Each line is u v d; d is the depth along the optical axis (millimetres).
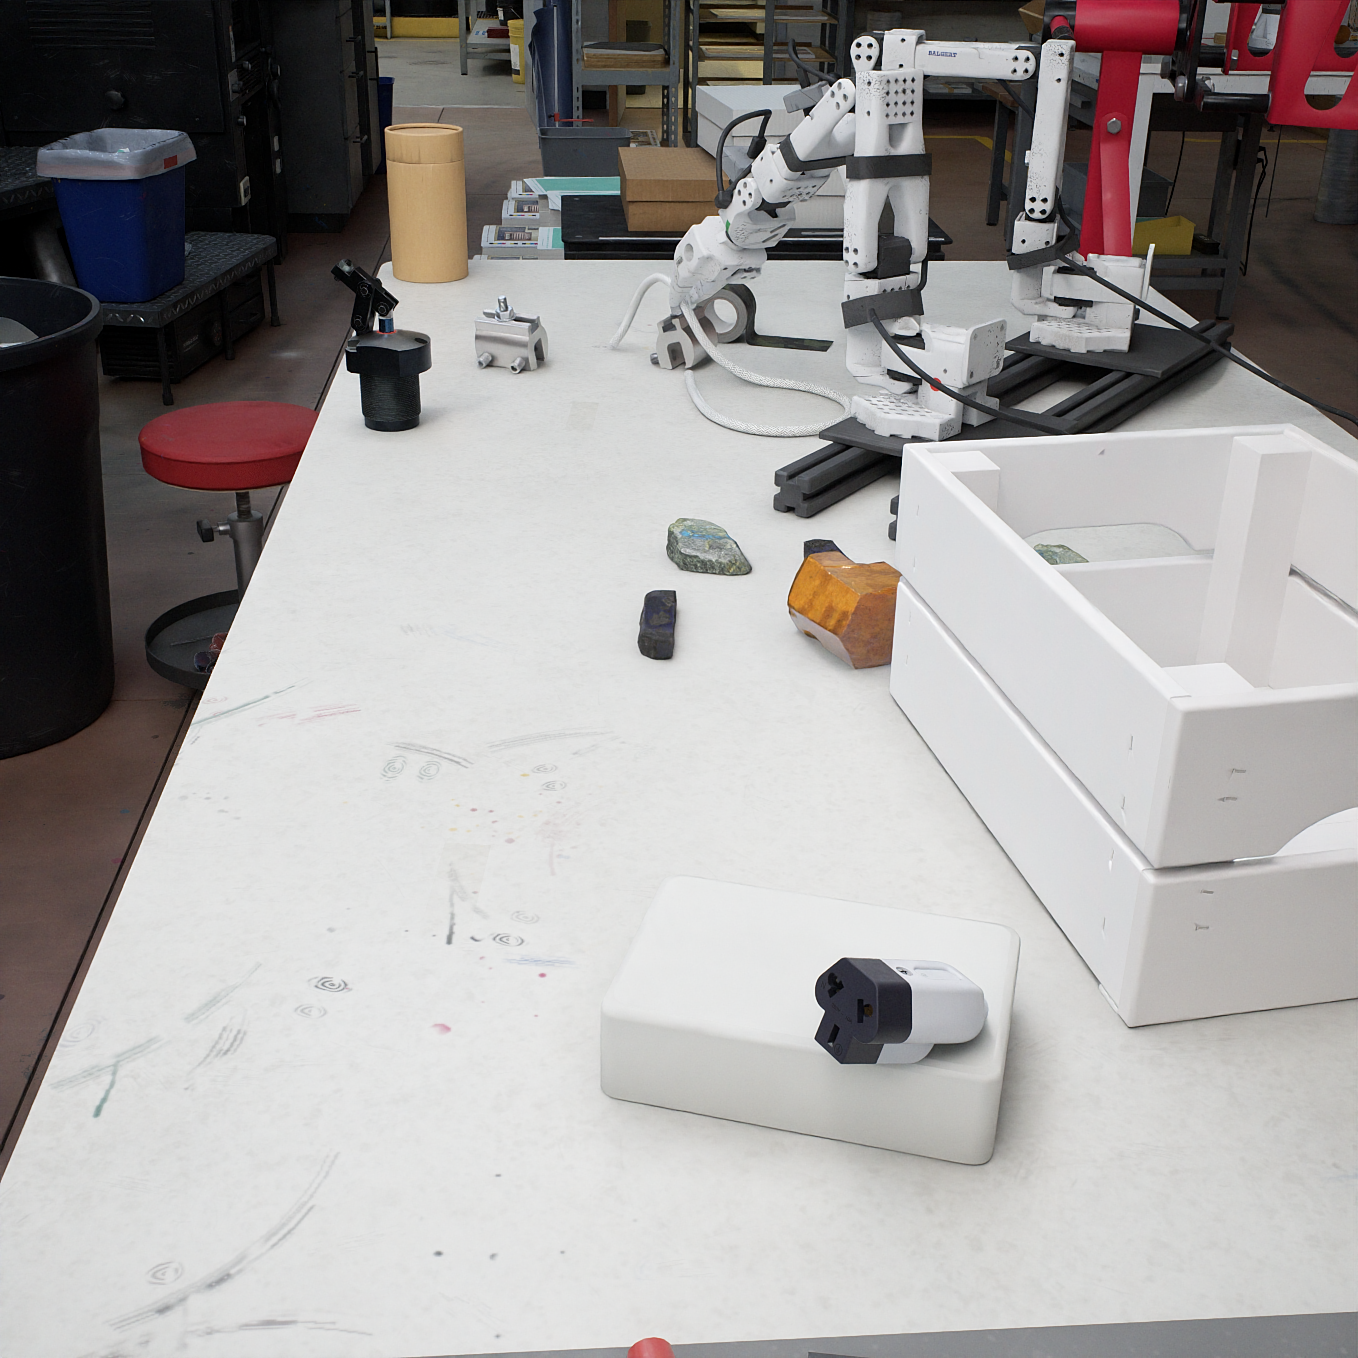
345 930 743
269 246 5139
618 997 635
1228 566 946
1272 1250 582
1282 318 5630
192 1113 635
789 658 1001
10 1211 588
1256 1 2702
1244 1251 581
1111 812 689
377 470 1288
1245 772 645
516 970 719
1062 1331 545
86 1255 571
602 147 6444
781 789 862
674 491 1258
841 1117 622
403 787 857
